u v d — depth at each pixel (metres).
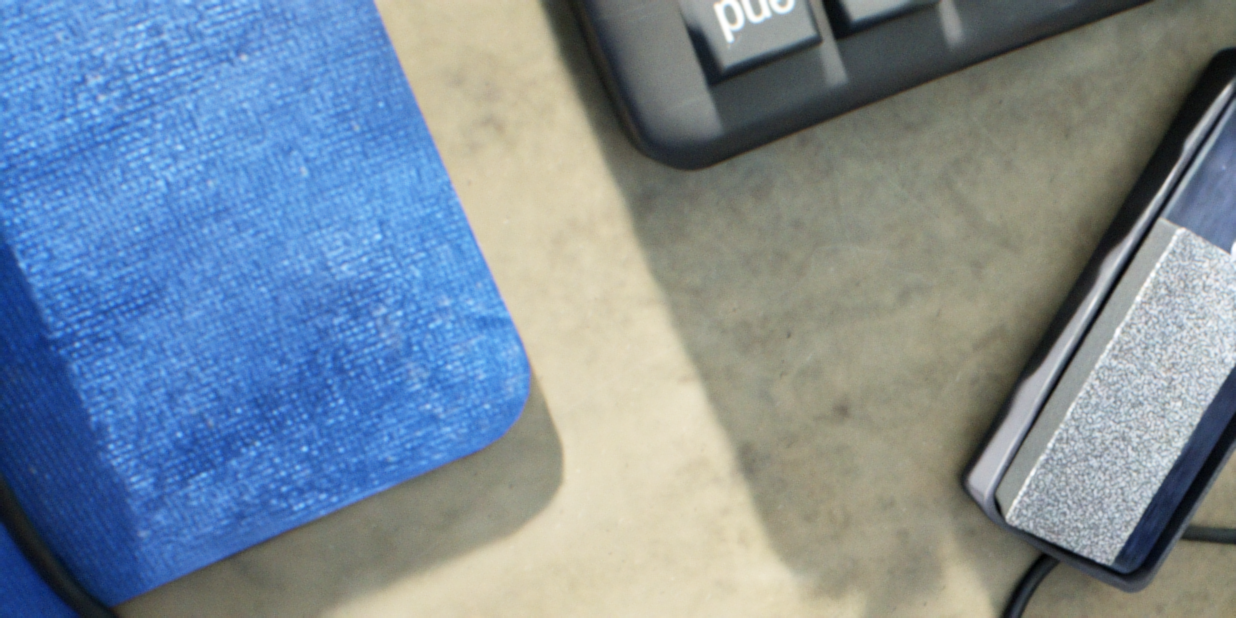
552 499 0.206
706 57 0.169
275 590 0.188
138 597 0.178
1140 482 0.238
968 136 0.216
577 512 0.209
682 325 0.205
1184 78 0.233
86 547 0.168
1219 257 0.225
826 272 0.214
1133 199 0.231
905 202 0.216
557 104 0.181
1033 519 0.229
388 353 0.180
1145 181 0.230
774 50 0.171
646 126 0.172
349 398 0.179
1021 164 0.224
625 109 0.173
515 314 0.191
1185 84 0.234
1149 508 0.255
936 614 0.257
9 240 0.148
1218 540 0.284
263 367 0.171
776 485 0.226
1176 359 0.230
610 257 0.194
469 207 0.180
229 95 0.155
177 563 0.176
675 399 0.210
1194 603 0.293
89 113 0.147
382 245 0.173
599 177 0.188
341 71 0.161
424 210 0.174
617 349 0.201
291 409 0.176
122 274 0.157
